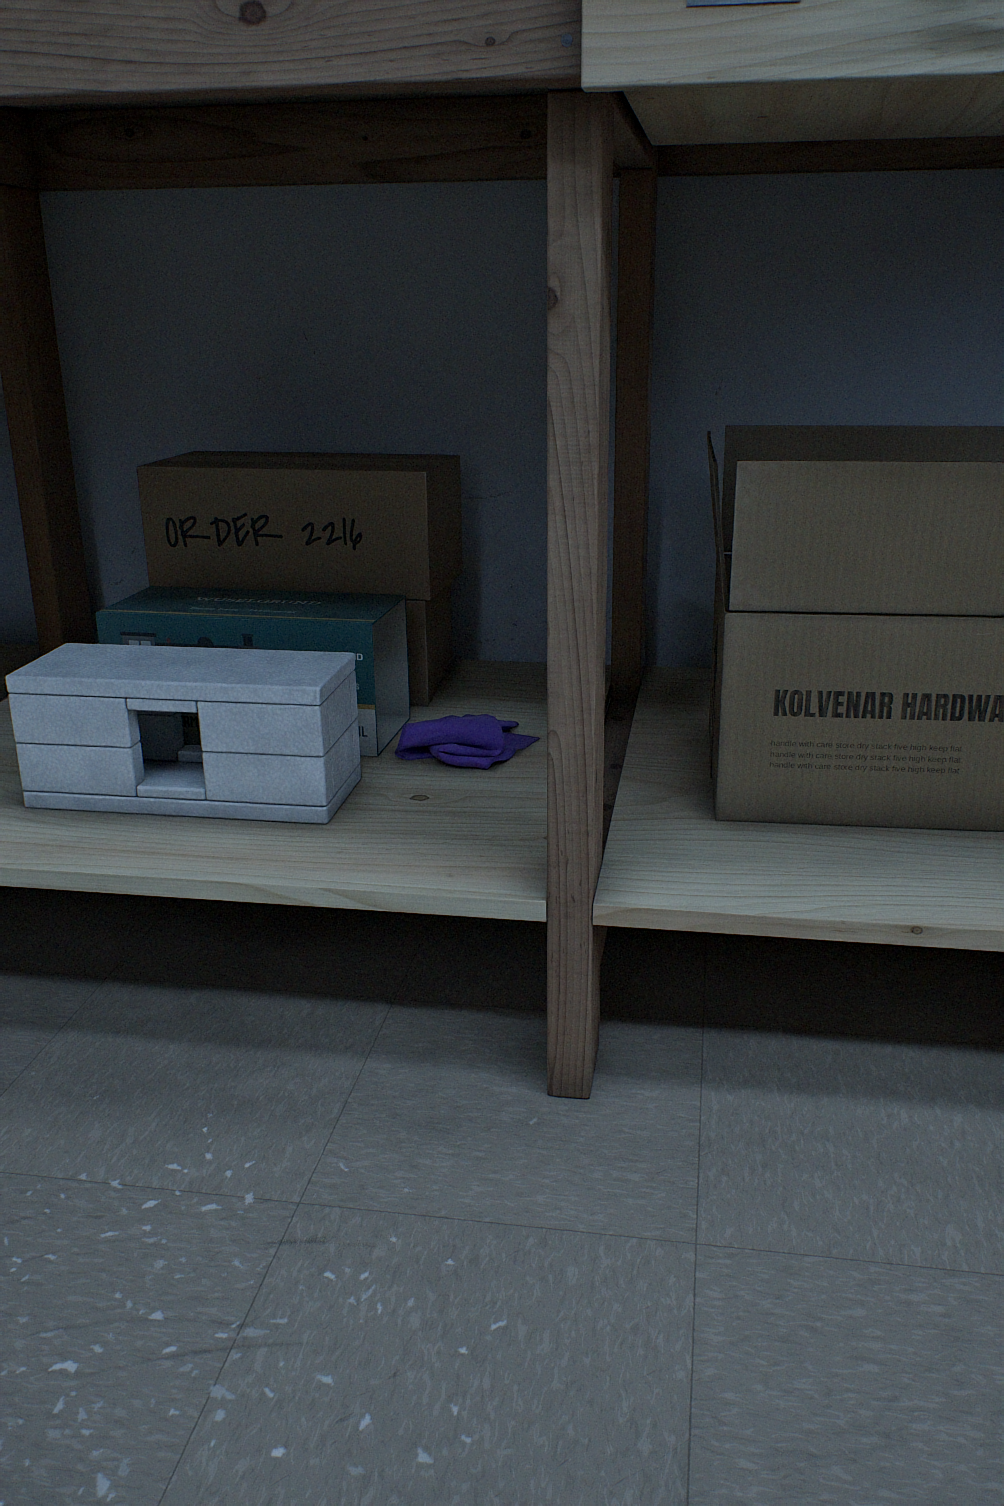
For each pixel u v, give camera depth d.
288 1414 0.804
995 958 1.336
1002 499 1.062
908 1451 0.773
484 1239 0.950
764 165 1.477
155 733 1.312
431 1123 1.082
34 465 1.650
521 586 1.735
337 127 1.536
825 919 1.017
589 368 0.903
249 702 1.176
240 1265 0.927
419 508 1.468
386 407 1.682
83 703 1.203
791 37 0.757
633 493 1.539
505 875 1.099
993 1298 0.889
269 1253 0.938
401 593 1.507
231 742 1.192
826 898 1.051
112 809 1.237
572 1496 0.747
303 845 1.163
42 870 1.120
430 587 1.500
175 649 1.288
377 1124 1.082
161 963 1.345
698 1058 1.169
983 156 1.438
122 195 1.644
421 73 0.814
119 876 1.109
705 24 0.762
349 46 0.815
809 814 1.190
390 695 1.496
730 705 1.163
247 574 1.541
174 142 1.572
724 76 0.769
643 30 0.768
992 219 1.495
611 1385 0.822
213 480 1.509
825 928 1.019
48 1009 1.261
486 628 1.763
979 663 1.122
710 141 1.220
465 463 1.691
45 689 1.204
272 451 1.727
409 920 1.431
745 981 1.298
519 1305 0.888
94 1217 0.977
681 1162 1.031
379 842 1.167
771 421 1.611
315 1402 0.812
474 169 1.528
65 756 1.226
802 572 1.111
